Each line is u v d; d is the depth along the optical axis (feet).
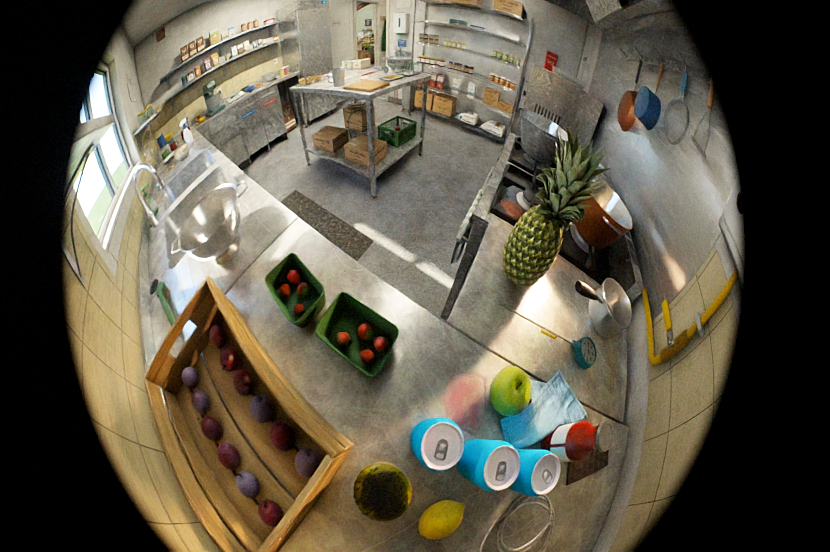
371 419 1.015
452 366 1.209
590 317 1.358
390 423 1.008
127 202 1.130
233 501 0.498
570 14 4.075
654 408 0.501
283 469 0.744
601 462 0.623
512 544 0.481
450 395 1.104
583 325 1.321
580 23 4.024
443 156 8.556
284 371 1.117
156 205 1.985
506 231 1.900
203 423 0.650
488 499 0.715
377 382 1.143
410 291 4.883
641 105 1.190
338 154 6.995
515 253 1.380
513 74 7.803
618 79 2.094
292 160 8.244
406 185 7.198
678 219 0.728
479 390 1.116
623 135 2.083
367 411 1.040
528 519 0.570
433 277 5.122
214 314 1.105
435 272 5.207
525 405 0.874
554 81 3.394
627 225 1.521
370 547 0.549
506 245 1.510
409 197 6.823
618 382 0.967
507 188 2.575
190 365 0.911
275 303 1.383
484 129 9.634
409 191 7.008
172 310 1.170
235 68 6.295
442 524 0.554
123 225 0.927
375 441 0.944
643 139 1.432
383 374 1.172
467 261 2.667
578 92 3.125
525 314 1.408
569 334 1.289
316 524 0.595
